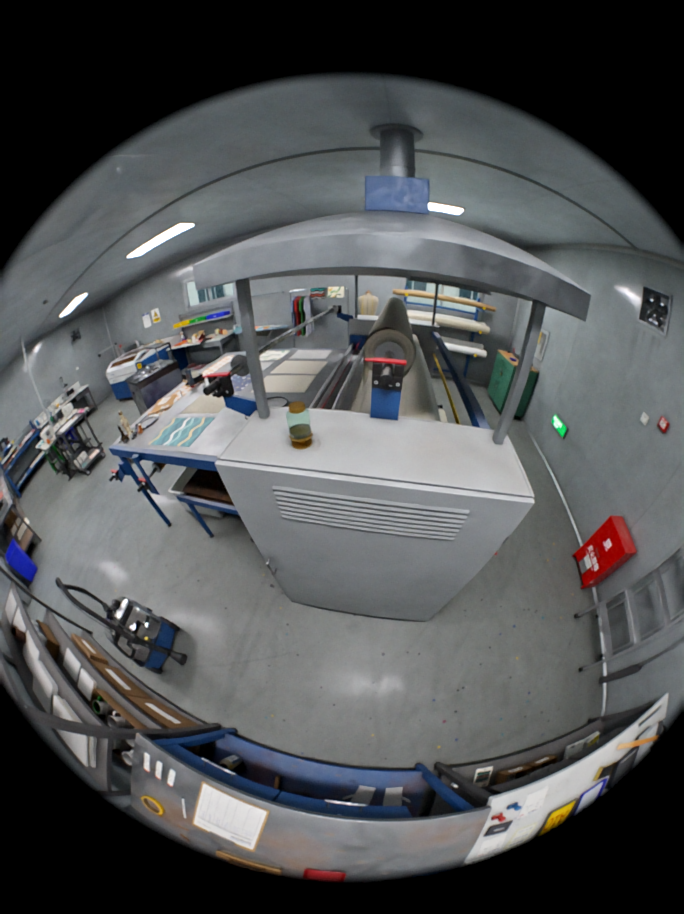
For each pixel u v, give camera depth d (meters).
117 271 1.855
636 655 0.576
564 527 1.914
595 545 1.383
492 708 0.946
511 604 1.471
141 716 0.483
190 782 0.210
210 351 4.667
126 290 3.356
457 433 0.753
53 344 2.385
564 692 0.855
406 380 1.346
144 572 1.591
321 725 0.968
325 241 0.382
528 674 1.059
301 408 0.614
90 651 0.770
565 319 1.900
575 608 1.324
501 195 0.893
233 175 0.745
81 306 2.349
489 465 0.646
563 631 1.218
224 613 1.461
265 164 0.700
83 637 0.908
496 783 0.419
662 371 0.676
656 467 0.872
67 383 3.111
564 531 1.881
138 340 4.319
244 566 1.742
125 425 1.341
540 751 0.502
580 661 0.987
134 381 2.494
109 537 1.780
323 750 0.839
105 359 4.444
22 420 2.015
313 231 0.419
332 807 0.282
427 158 0.638
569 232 0.939
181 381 3.102
